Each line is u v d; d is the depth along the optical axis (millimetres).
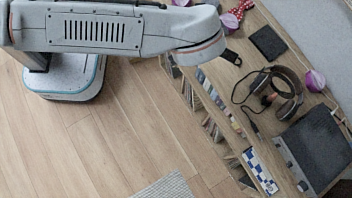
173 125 1490
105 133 1470
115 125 1486
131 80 1577
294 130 637
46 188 1353
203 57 332
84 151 1433
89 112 1509
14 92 1545
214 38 327
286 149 623
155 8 312
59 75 1307
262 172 899
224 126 974
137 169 1406
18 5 264
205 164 1418
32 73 1311
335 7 561
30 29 284
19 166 1388
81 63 1330
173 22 314
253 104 722
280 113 663
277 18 821
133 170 1404
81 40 304
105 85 1566
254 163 910
